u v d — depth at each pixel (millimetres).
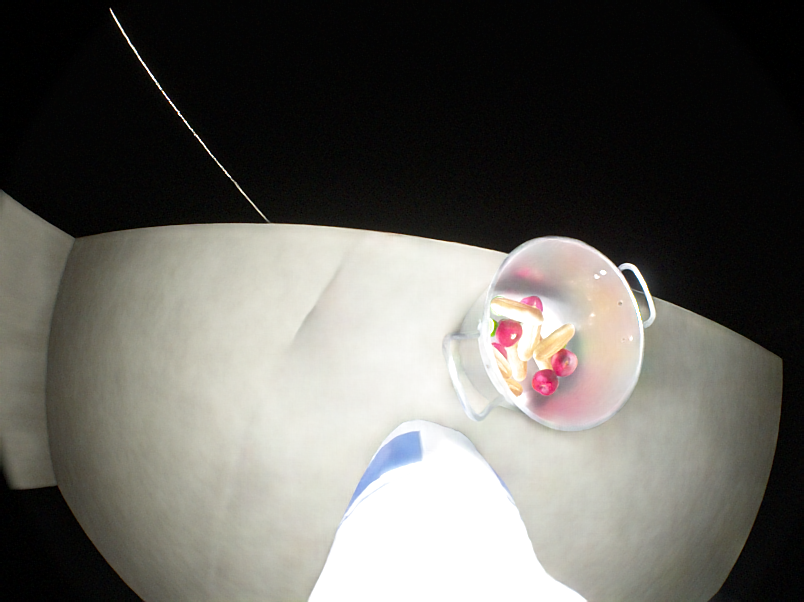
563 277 516
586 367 516
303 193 560
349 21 161
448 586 73
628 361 378
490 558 126
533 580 98
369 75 251
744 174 127
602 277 424
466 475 278
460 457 342
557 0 89
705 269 415
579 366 548
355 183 511
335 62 226
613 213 410
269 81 244
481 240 663
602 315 471
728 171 153
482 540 149
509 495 269
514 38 162
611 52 124
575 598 68
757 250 223
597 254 391
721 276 397
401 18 159
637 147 242
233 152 401
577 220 475
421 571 94
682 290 566
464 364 569
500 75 223
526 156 355
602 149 281
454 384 345
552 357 580
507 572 110
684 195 268
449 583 75
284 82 251
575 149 304
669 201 303
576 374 545
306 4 125
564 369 551
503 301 588
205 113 276
